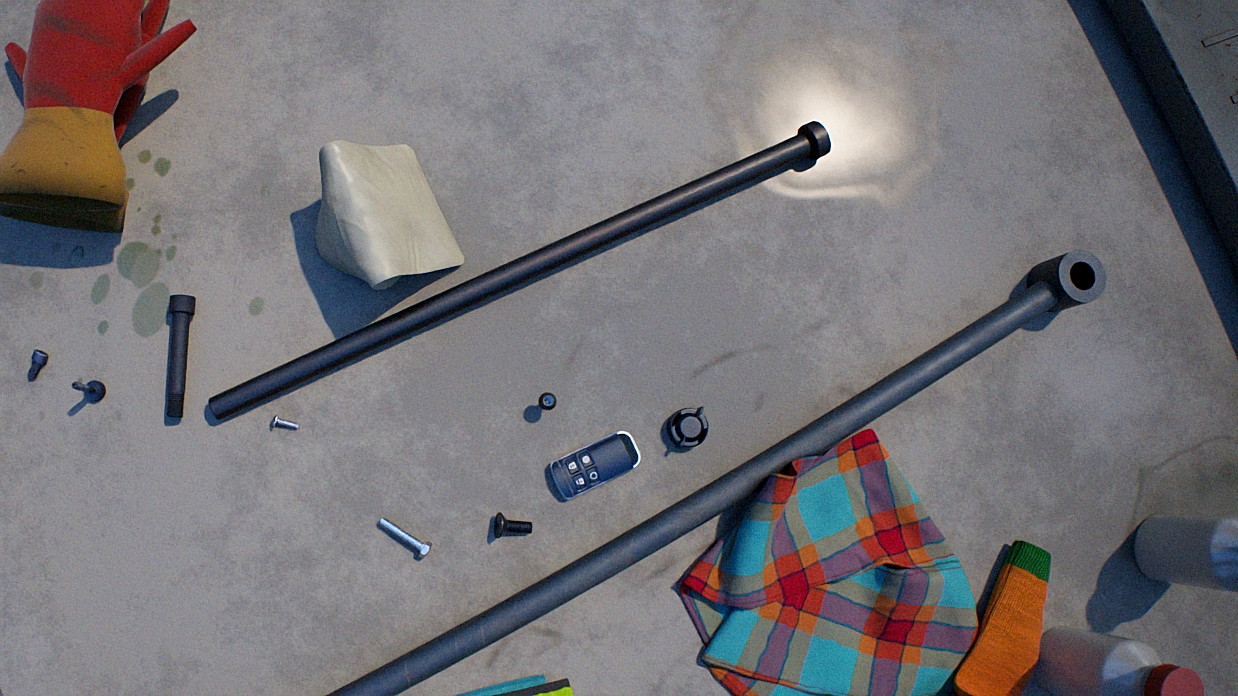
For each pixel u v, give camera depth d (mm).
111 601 696
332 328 720
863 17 746
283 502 704
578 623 688
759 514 654
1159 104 718
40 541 703
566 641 686
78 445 712
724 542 682
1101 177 724
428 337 717
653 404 707
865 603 679
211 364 718
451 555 696
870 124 733
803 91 738
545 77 743
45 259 732
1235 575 589
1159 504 688
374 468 706
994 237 719
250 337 720
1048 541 686
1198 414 696
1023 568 664
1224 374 700
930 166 728
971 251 718
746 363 710
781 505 648
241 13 756
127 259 730
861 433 684
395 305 721
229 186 736
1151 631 675
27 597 698
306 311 722
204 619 693
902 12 746
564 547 695
